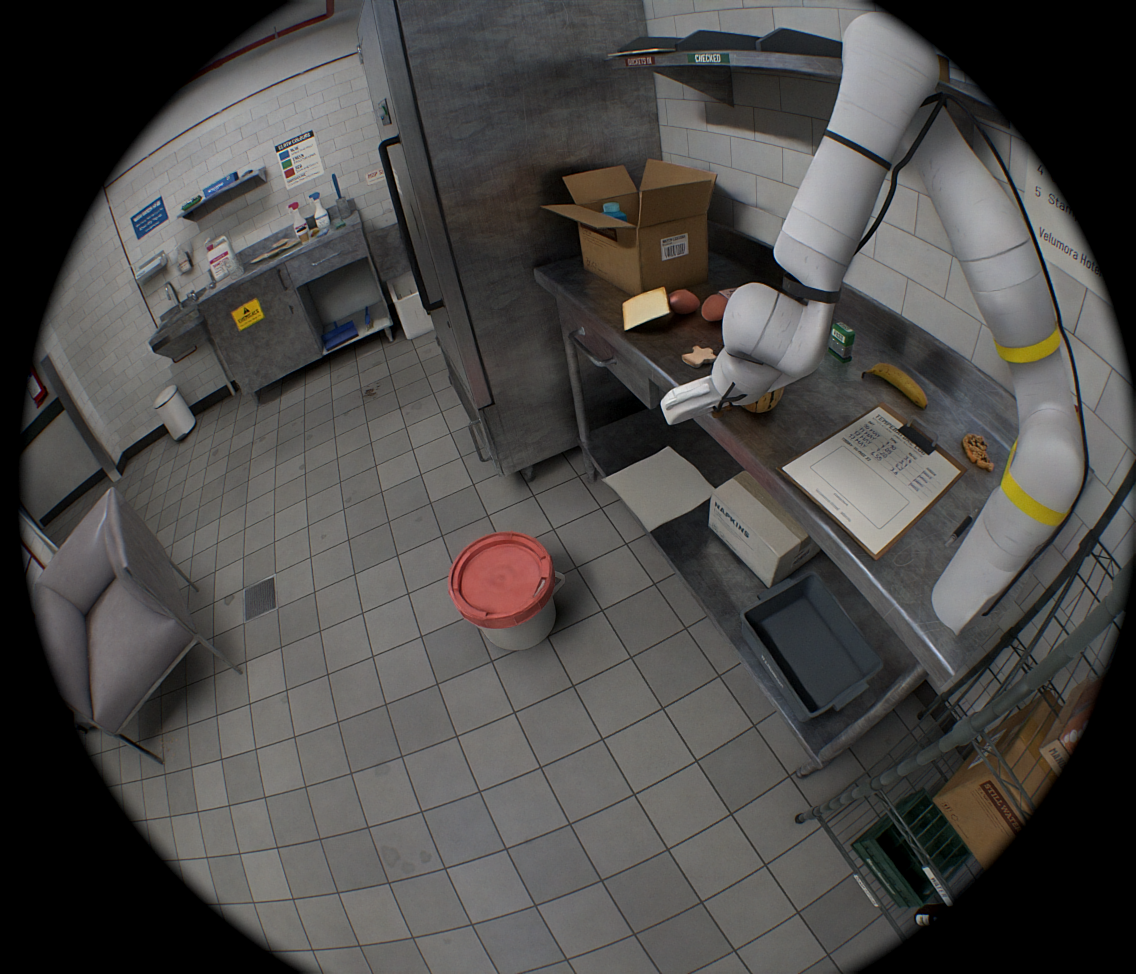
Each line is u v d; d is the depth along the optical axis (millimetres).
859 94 262
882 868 732
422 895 1028
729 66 910
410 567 1888
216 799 1198
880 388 883
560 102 1157
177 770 1258
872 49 227
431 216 1247
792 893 918
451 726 1429
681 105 1176
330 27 1852
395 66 898
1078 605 607
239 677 1580
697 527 1577
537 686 1503
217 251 2391
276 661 1630
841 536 668
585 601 1700
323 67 2054
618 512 1950
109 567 1347
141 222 2018
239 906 896
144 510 2430
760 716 1328
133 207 1910
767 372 510
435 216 1252
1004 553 412
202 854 1017
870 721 770
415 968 839
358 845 1138
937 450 745
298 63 1940
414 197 1221
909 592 583
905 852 770
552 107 1160
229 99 1852
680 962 829
